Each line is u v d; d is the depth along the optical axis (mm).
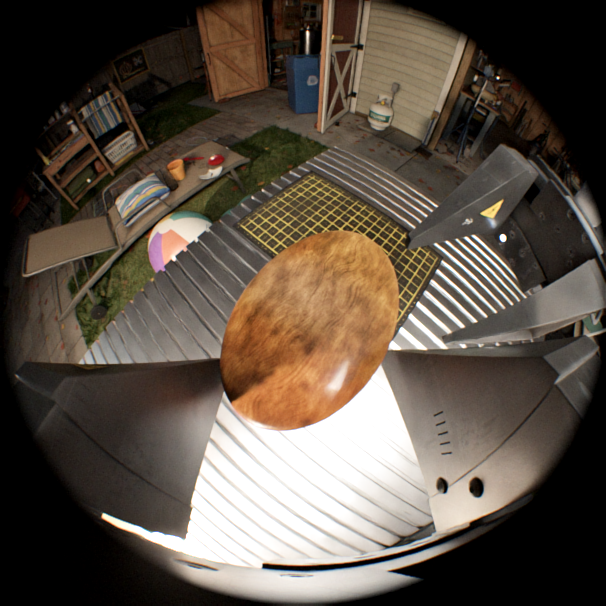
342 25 1075
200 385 78
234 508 279
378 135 2182
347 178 584
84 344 1215
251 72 2539
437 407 55
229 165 1430
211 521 265
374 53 1515
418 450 63
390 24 1050
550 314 60
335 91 1862
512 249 115
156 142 2265
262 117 2387
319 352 94
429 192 1810
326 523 269
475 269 483
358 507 282
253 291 114
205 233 505
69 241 959
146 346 397
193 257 493
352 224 512
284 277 114
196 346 401
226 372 96
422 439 61
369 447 331
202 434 72
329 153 637
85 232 1084
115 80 2346
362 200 546
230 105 2668
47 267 754
